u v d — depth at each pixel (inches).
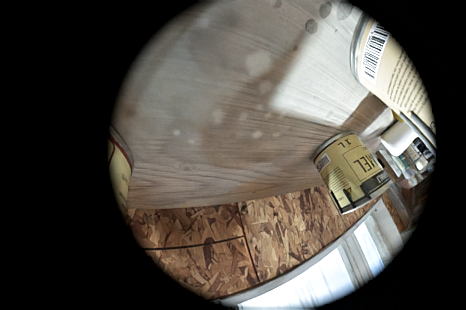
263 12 2.35
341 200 7.44
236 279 8.24
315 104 5.63
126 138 3.39
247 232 11.79
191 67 2.87
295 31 2.96
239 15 2.27
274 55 3.42
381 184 6.08
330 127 7.59
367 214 20.99
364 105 6.93
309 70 4.16
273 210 14.78
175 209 10.01
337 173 7.78
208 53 2.77
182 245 8.30
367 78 3.90
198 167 6.38
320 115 6.37
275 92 4.51
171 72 2.72
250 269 9.35
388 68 2.73
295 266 11.01
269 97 4.61
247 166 7.94
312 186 19.23
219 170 7.27
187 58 2.64
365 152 7.46
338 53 3.83
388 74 2.84
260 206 14.43
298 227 14.49
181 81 3.04
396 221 25.16
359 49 3.37
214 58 2.94
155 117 3.46
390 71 2.71
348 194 6.95
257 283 8.59
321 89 5.03
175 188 7.22
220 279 7.73
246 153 6.85
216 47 2.73
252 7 2.18
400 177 34.80
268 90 4.36
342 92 5.51
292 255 11.75
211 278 7.48
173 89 3.10
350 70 4.58
